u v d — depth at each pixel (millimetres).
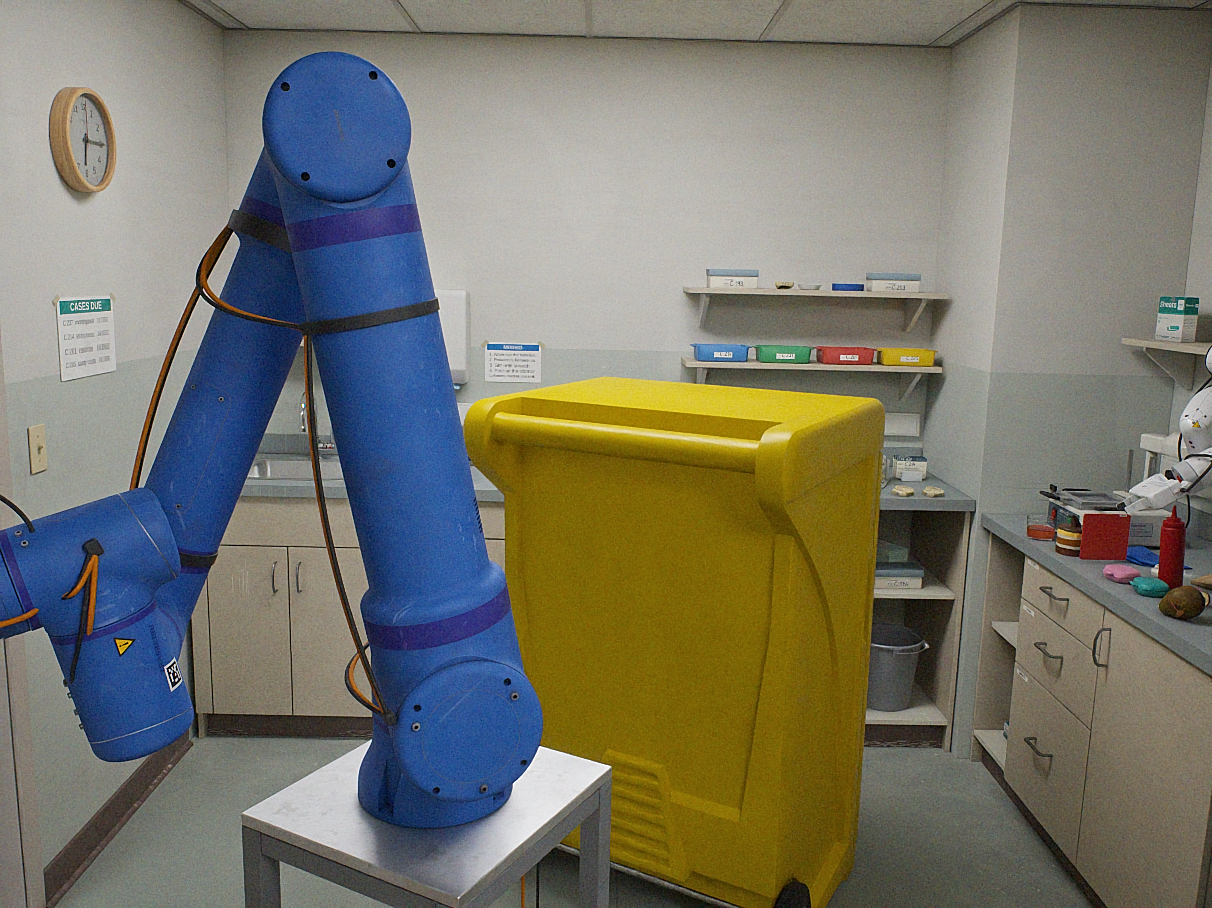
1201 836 2095
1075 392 3239
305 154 914
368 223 954
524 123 3665
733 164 3695
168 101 3165
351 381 985
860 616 2577
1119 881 2414
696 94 3653
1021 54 3064
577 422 2283
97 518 963
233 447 1107
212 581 3350
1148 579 2485
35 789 2455
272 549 3333
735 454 2068
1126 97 3087
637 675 2422
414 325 990
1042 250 3163
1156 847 2260
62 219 2553
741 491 2210
